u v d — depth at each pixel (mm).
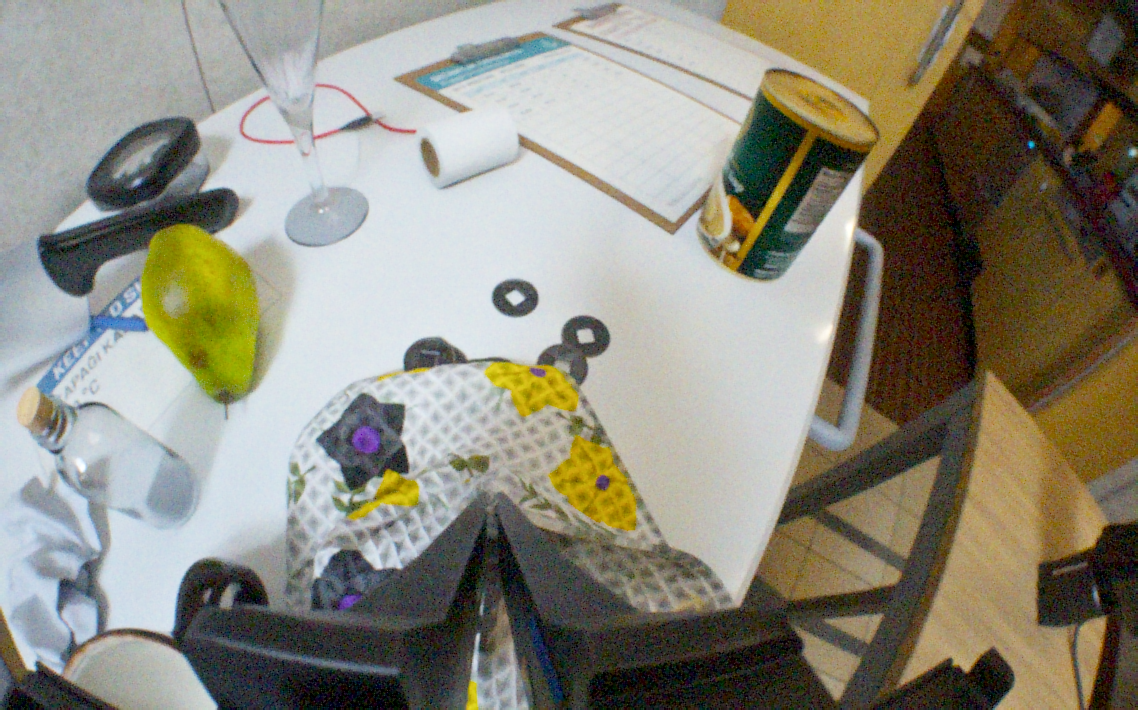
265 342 209
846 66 741
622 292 271
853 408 279
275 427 186
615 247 293
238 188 270
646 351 250
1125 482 741
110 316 184
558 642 52
